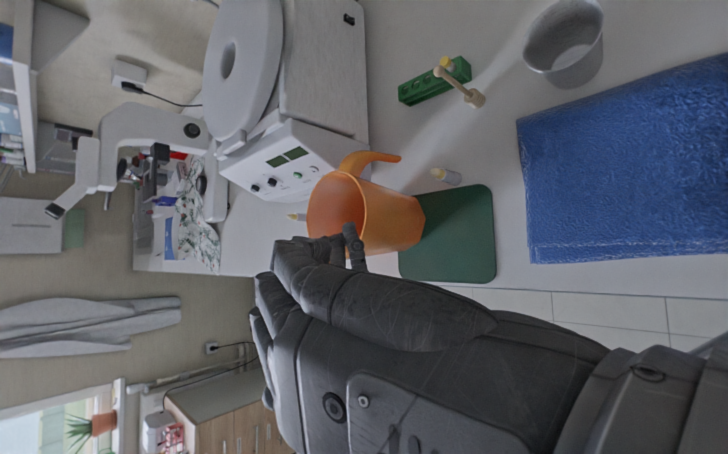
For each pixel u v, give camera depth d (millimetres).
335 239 300
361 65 544
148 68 906
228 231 980
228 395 1897
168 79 964
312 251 138
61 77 936
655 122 290
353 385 73
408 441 65
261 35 429
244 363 2458
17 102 764
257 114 460
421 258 476
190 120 963
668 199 282
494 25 412
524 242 377
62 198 733
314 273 88
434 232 462
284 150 468
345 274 86
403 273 499
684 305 901
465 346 66
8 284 1608
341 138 494
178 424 1664
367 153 399
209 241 1083
